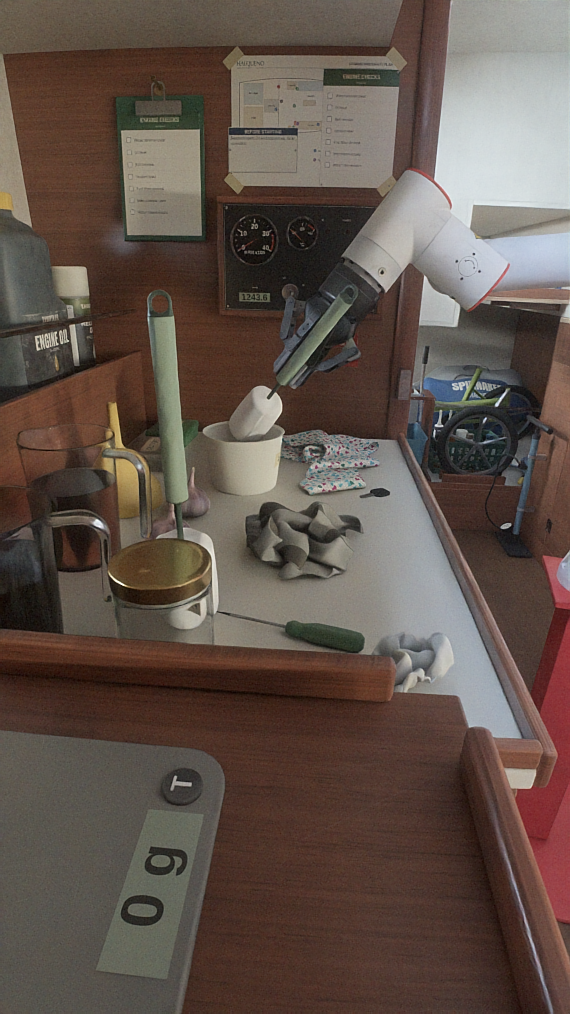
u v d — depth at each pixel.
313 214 0.955
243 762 0.263
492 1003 0.171
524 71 1.876
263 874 0.212
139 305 1.078
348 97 0.906
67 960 0.166
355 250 0.682
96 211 1.011
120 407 0.989
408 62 0.880
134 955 0.168
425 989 0.175
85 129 0.955
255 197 0.949
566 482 2.148
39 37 0.851
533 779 0.367
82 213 1.014
